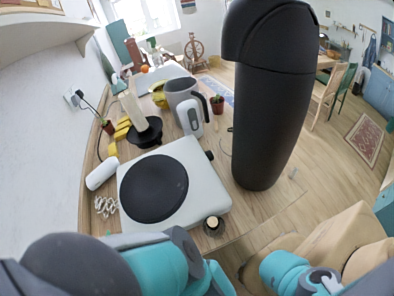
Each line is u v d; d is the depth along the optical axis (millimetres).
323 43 1858
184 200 266
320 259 194
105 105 788
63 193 292
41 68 279
